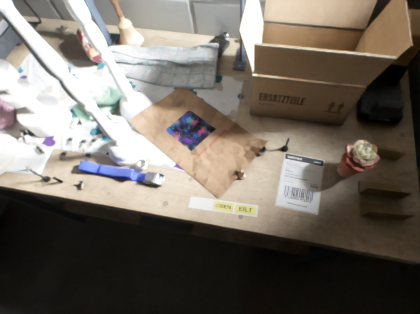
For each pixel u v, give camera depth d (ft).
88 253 4.533
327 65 1.348
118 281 4.333
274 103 1.786
